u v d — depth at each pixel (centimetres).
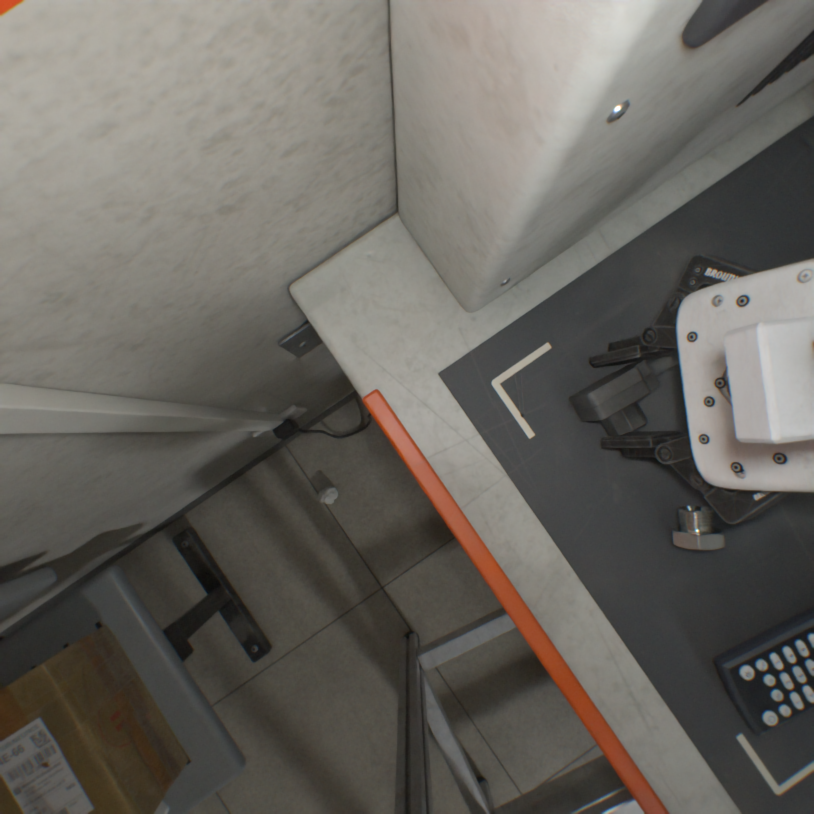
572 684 30.6
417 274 33.0
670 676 31.8
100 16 12.2
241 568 111.4
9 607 55.0
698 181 33.3
